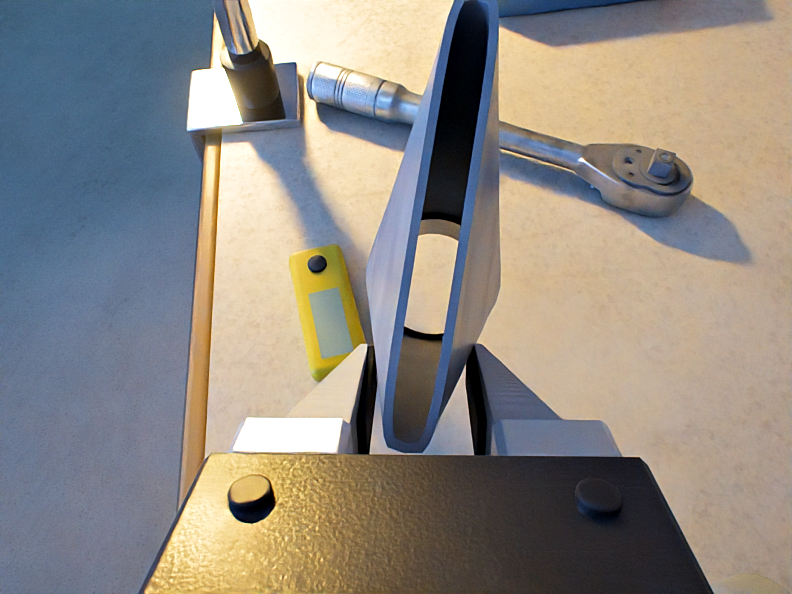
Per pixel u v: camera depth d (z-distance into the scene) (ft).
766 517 0.861
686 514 0.865
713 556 0.836
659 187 1.090
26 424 3.667
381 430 0.938
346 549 0.232
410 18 1.484
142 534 3.323
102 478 3.487
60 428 3.650
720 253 1.102
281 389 0.977
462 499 0.254
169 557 0.230
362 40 1.442
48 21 5.779
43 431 3.642
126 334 3.980
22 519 3.375
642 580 0.216
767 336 1.012
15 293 4.164
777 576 0.821
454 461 0.276
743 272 1.079
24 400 3.749
